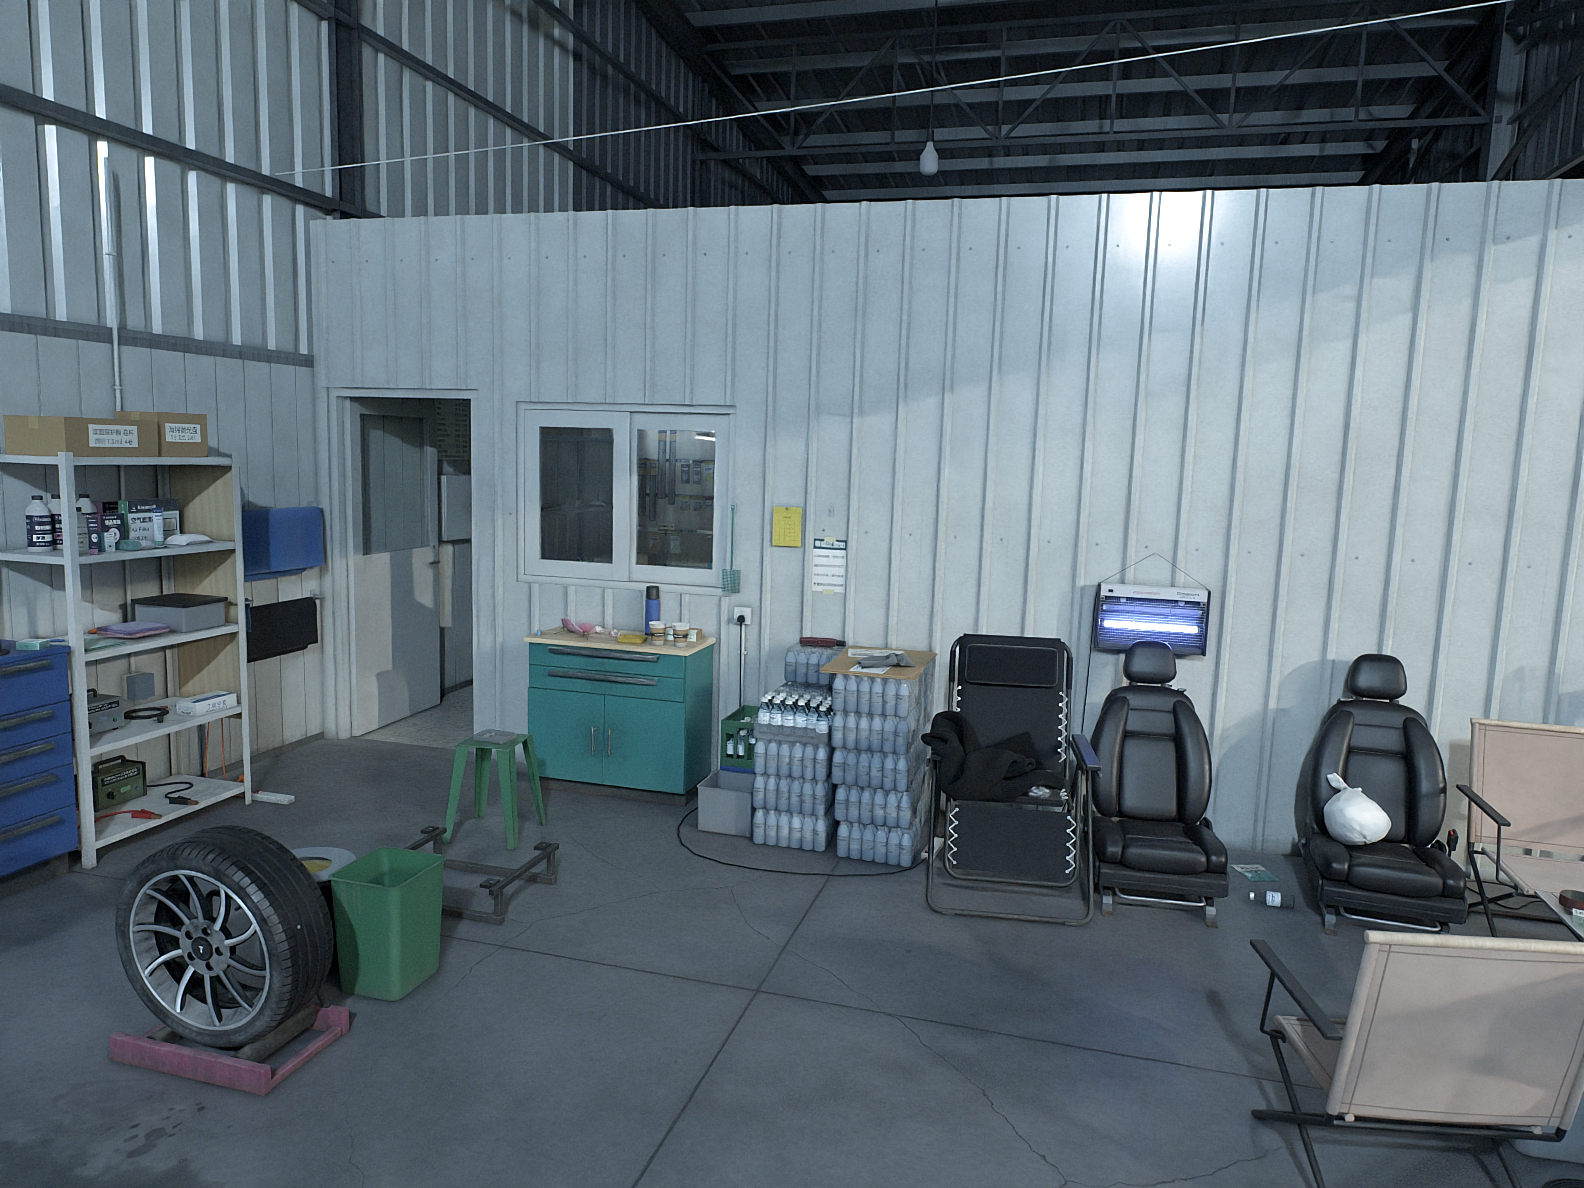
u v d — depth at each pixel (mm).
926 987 3597
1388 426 4604
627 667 5276
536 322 5637
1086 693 5007
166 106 5096
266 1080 2895
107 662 4894
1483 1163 2772
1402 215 4496
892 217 5075
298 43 5888
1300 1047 2746
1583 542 4456
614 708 5323
